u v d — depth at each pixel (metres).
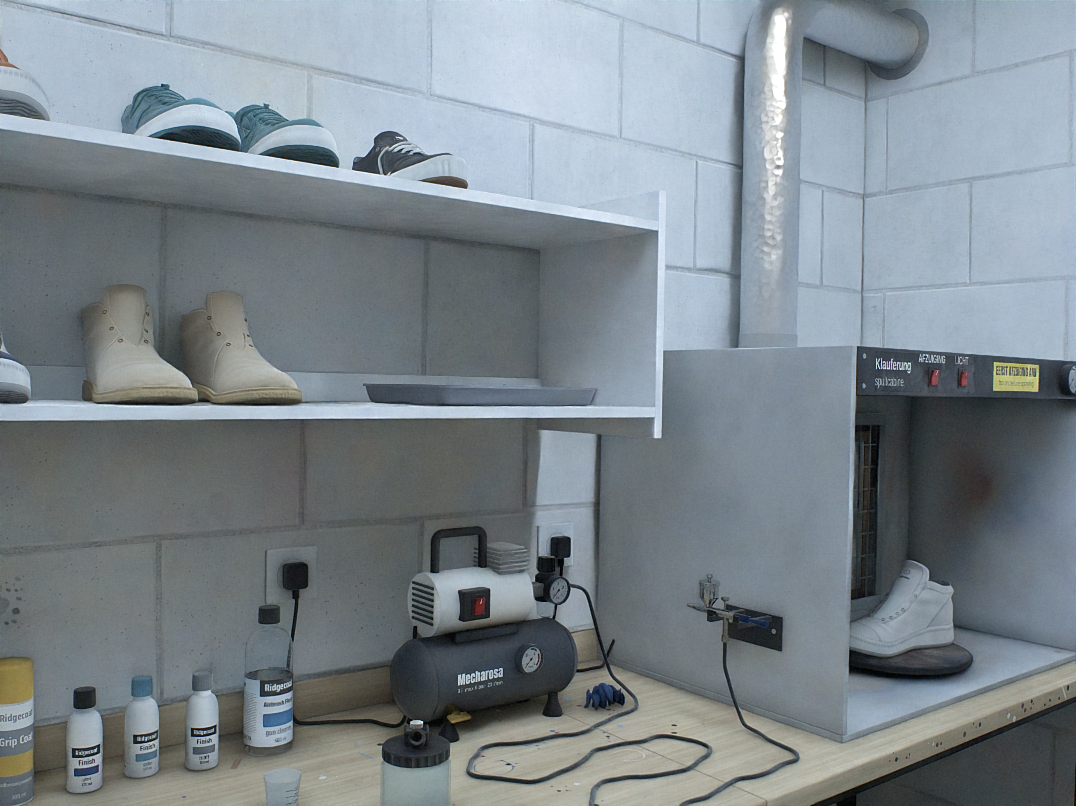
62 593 1.334
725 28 2.127
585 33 1.883
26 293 1.297
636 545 1.829
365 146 1.601
